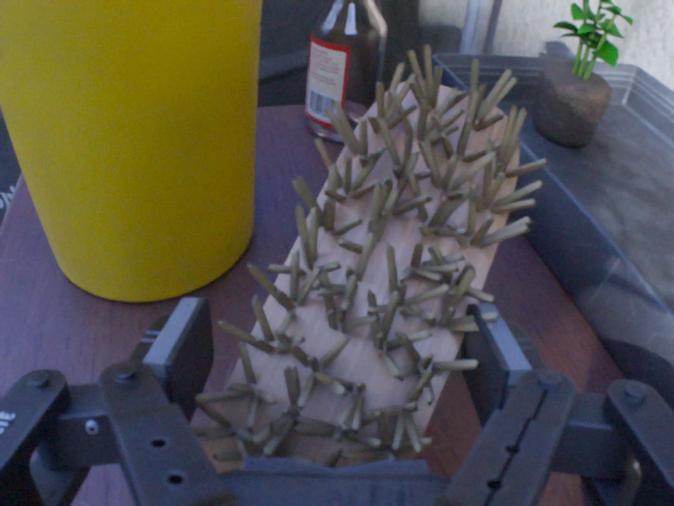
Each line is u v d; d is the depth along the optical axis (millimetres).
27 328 212
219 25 166
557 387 100
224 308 233
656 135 407
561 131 356
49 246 252
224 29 169
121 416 89
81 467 100
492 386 117
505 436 79
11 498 72
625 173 349
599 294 230
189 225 210
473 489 68
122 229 194
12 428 81
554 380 100
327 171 320
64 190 183
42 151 172
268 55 568
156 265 213
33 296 226
